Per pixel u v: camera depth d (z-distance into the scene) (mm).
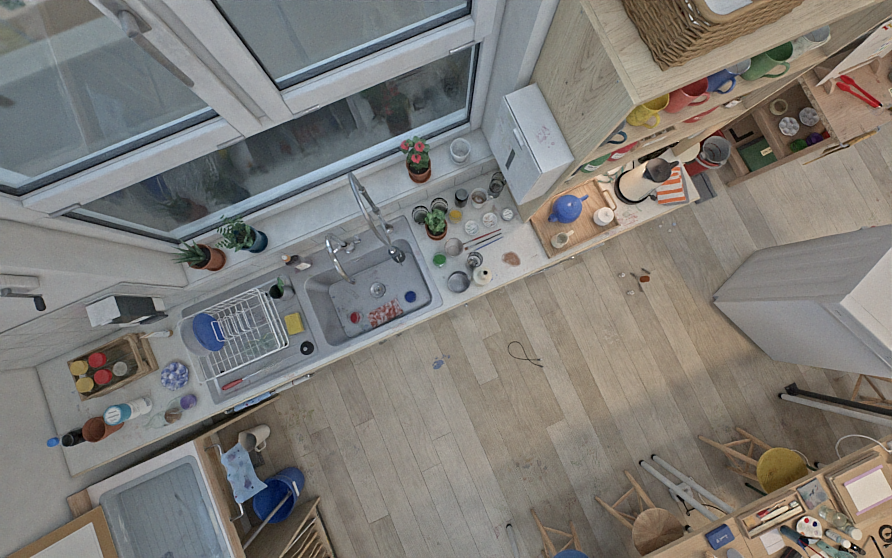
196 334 1403
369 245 1629
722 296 2419
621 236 2560
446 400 2436
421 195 1583
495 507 2366
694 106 998
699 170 2481
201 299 1603
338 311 1888
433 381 2448
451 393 2441
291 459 2391
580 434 2417
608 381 2454
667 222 2572
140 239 1211
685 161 2245
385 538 2343
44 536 1335
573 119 908
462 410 2429
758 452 2410
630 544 2346
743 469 2399
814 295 1800
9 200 807
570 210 1518
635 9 685
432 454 2399
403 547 2338
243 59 707
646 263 2541
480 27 903
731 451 2177
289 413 2422
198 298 1603
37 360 1508
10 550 1261
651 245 2554
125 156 843
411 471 2387
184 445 1556
